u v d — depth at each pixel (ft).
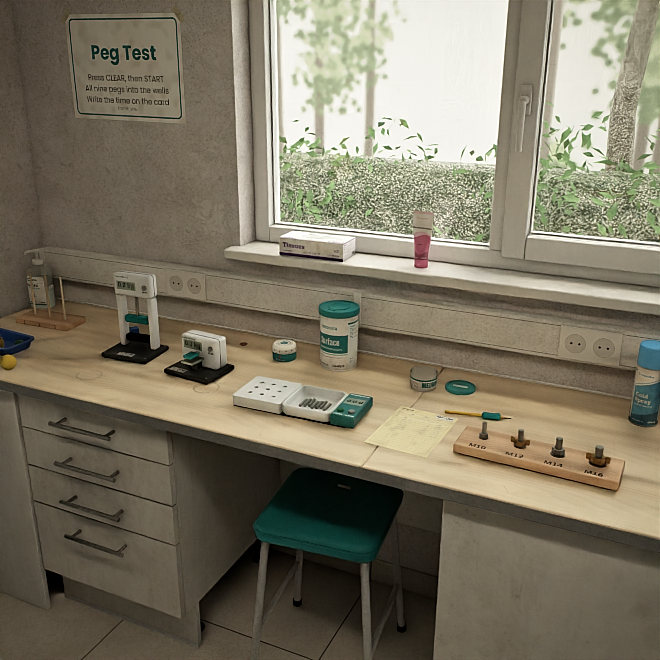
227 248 7.376
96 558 7.011
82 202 8.154
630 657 4.935
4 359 6.734
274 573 8.124
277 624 7.402
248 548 8.532
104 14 7.286
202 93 7.100
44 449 6.840
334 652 7.059
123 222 7.997
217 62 6.931
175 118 7.310
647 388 5.683
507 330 6.395
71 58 7.611
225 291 7.536
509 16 6.004
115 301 8.400
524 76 6.029
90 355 7.135
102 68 7.488
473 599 5.326
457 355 6.817
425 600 7.728
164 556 6.594
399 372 6.766
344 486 6.667
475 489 4.962
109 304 8.453
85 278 8.298
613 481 4.915
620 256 6.144
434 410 6.052
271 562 8.299
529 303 6.381
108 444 6.452
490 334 6.472
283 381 6.338
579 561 4.875
